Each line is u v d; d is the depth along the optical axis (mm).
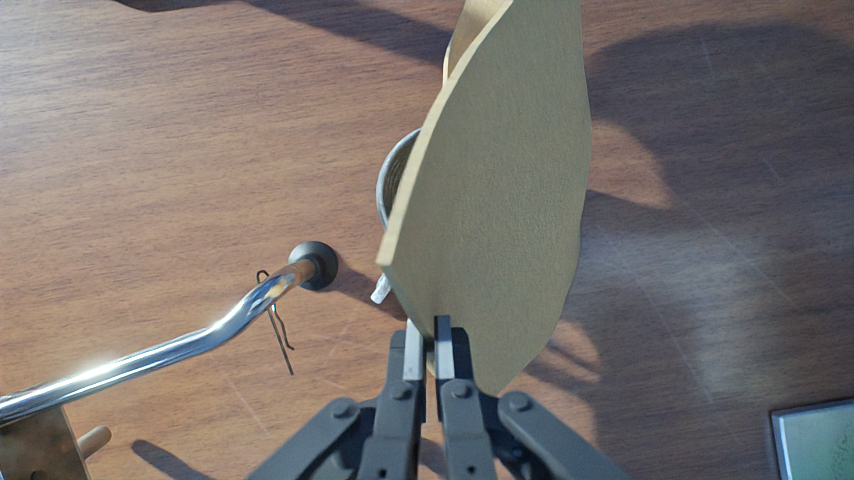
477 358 257
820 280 328
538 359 323
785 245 326
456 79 157
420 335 170
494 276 232
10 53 307
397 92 315
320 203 315
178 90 310
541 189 230
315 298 317
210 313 315
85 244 311
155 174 311
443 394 142
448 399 140
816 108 325
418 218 142
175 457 317
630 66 320
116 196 311
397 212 129
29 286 311
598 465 118
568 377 324
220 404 317
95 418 314
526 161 214
